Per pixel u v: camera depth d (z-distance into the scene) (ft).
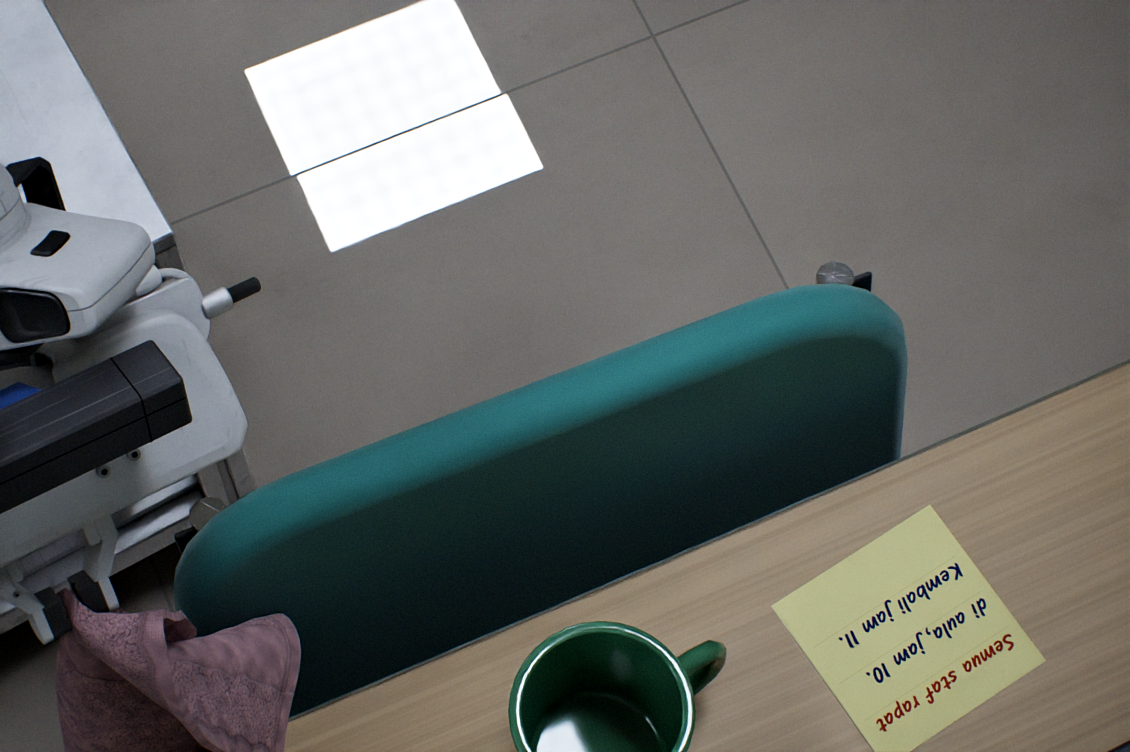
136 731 3.735
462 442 3.814
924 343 6.848
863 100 7.155
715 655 3.694
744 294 6.910
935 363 6.824
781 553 4.018
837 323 3.929
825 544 4.024
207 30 7.260
